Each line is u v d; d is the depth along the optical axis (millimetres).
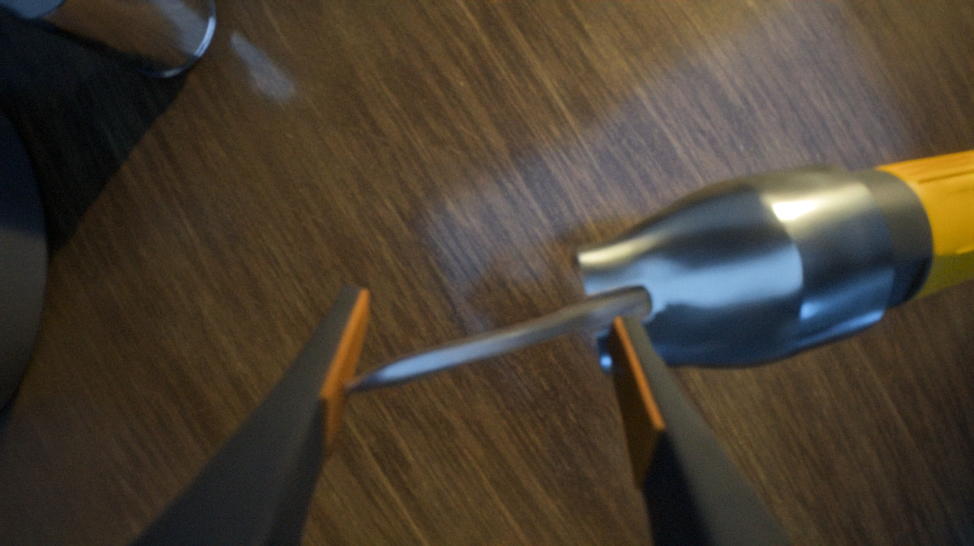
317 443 87
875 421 340
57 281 368
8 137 327
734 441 346
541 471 354
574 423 351
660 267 142
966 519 338
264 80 351
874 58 327
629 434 102
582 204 344
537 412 352
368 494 361
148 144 358
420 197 349
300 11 347
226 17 350
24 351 338
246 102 353
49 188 365
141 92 357
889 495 341
